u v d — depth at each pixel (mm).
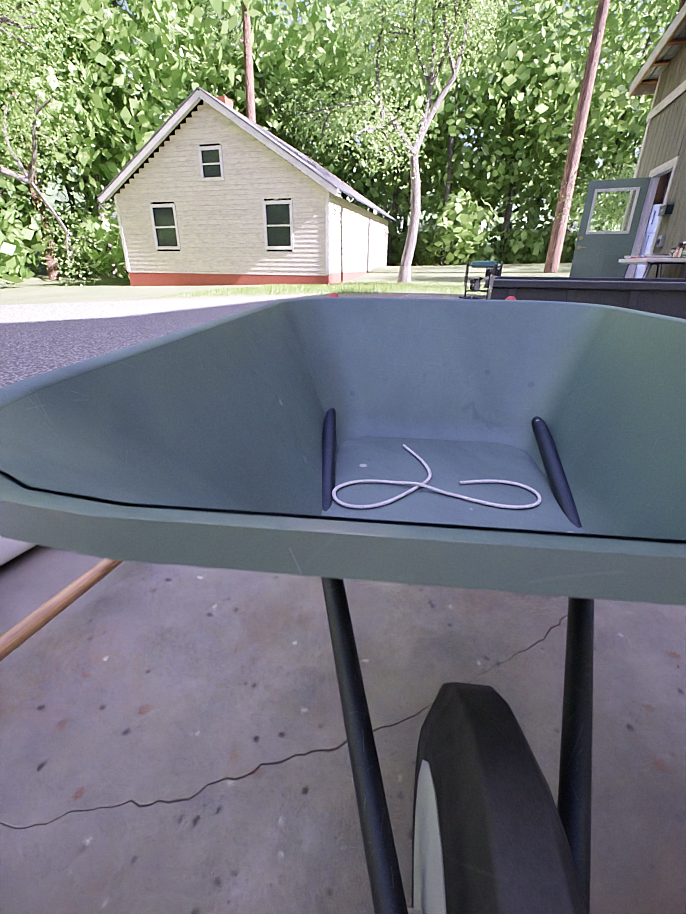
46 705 675
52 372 266
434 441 811
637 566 103
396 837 523
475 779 277
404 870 495
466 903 240
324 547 111
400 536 108
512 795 264
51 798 558
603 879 489
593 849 514
